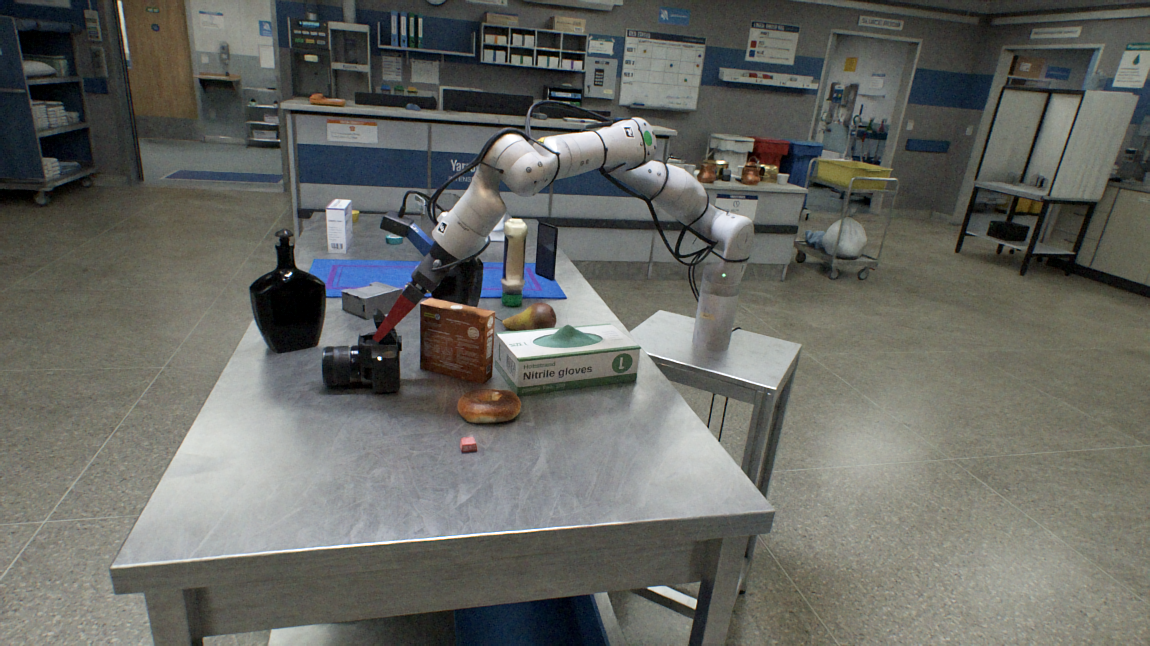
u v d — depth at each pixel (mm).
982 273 6115
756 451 1509
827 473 2653
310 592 845
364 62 6585
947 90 8217
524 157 987
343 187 4222
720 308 1577
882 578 2098
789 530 2287
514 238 1499
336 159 4151
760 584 2026
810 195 9876
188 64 9346
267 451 929
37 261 4222
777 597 1980
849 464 2732
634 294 4632
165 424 2578
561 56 6999
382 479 891
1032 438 3091
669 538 874
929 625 1926
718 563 942
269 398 1069
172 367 3027
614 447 1018
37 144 5287
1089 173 5877
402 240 2024
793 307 4662
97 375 2898
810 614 1926
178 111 9530
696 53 7313
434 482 895
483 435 1019
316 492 853
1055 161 6445
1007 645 1879
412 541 783
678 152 7703
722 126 7711
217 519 789
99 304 3648
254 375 1139
